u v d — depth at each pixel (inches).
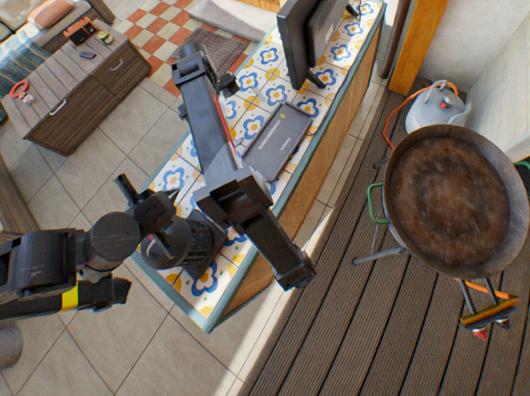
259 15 91.36
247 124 32.78
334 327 38.63
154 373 35.00
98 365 35.39
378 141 60.78
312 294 42.44
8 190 53.89
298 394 32.55
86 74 63.20
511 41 46.80
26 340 37.08
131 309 41.89
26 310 12.38
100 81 67.17
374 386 32.25
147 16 103.67
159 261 17.02
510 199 24.22
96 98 67.43
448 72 64.58
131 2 112.51
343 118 46.77
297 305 41.47
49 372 33.83
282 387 33.36
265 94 35.50
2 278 8.46
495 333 34.15
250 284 28.50
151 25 99.35
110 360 36.06
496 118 41.96
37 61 79.82
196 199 12.15
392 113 63.97
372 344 36.30
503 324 19.09
